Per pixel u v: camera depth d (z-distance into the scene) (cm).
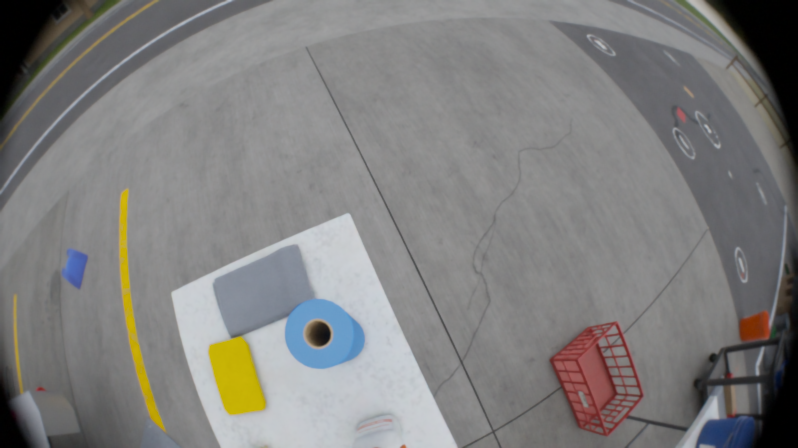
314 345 45.3
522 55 218.7
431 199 164.6
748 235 173.6
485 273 151.9
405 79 196.8
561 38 242.6
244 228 156.7
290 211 160.5
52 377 107.9
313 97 189.4
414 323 143.2
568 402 128.9
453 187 167.5
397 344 69.4
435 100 190.1
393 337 69.9
